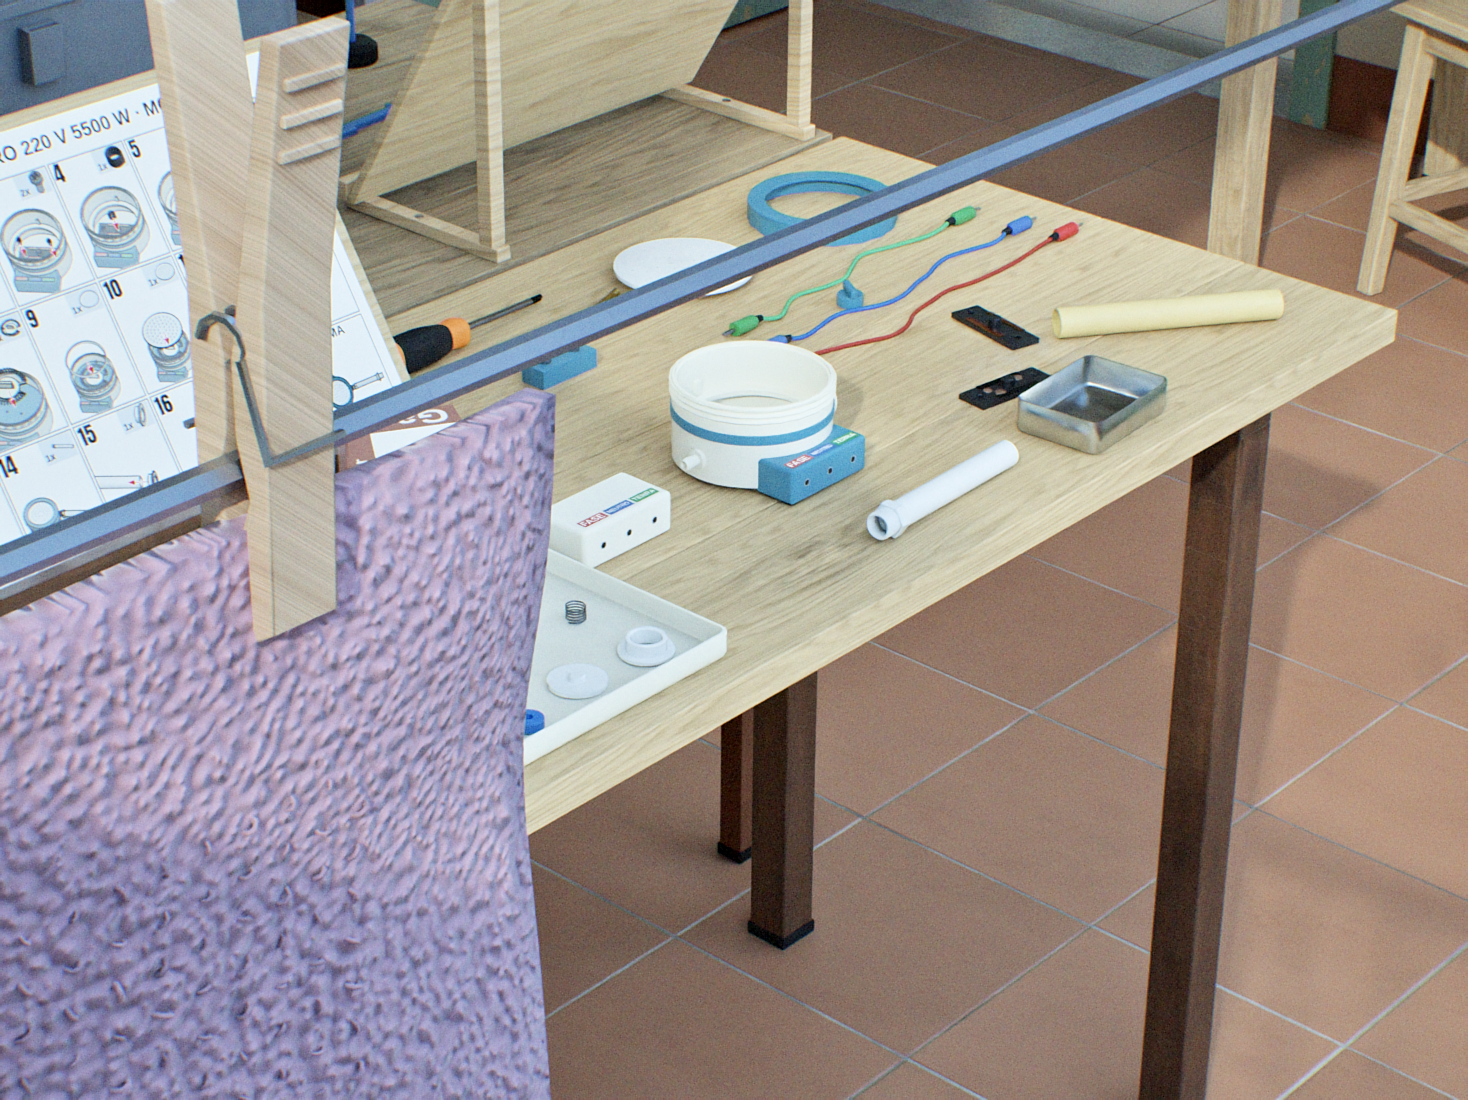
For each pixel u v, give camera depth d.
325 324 0.342
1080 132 0.450
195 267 0.339
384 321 2.379
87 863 0.348
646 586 2.193
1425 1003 3.124
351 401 2.344
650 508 2.239
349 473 0.364
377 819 0.385
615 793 3.449
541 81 2.840
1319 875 3.321
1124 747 3.543
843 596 2.183
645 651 2.088
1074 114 0.451
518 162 2.907
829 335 2.571
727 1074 3.012
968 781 3.477
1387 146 4.569
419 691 0.380
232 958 0.370
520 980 0.420
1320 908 3.267
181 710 0.350
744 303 2.627
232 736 0.358
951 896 3.279
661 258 2.679
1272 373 2.513
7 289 2.178
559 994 3.123
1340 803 3.445
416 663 0.377
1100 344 2.560
